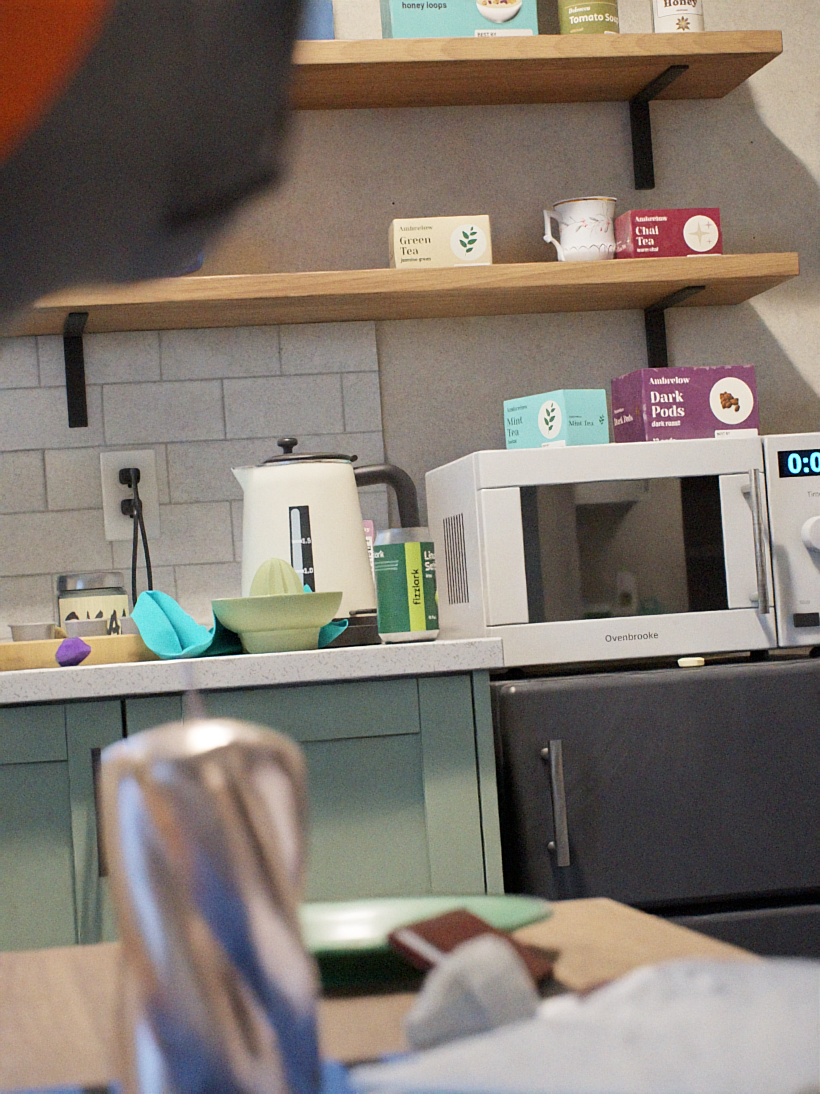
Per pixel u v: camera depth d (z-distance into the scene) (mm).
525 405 2897
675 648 2717
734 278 2949
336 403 3093
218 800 774
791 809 2607
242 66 478
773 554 2745
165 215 486
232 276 2836
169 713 2429
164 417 3052
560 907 1359
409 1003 1047
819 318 3227
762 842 2599
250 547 2689
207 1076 770
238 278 2837
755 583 2738
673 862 2581
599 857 2566
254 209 3097
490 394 3141
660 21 3041
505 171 3159
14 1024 1065
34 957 1297
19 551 3012
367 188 3125
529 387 3151
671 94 3167
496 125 3160
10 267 459
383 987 1100
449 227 2974
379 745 2473
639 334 3181
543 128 3172
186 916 778
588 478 2709
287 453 2701
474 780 2481
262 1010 783
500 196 3157
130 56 452
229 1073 770
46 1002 1126
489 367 3143
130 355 3049
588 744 2570
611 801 2572
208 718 2436
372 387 3102
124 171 465
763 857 2599
